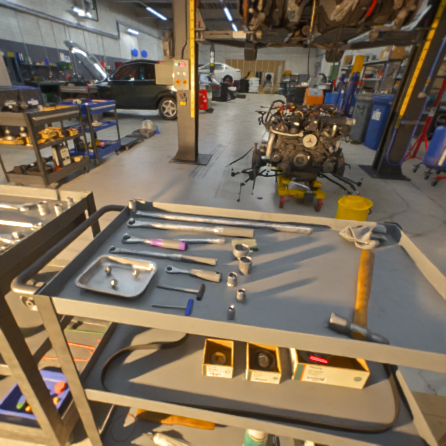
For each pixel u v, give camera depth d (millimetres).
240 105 13477
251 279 652
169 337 870
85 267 672
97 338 1223
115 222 827
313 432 617
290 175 3096
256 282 643
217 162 4466
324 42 4452
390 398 727
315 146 2739
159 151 4991
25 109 3076
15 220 830
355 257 746
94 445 830
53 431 862
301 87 12787
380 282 656
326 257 742
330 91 9786
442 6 3149
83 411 734
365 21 3169
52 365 1106
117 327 898
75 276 641
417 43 3365
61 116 3123
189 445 881
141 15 17256
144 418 921
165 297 591
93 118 4397
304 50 23445
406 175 4159
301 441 902
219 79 18626
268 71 24568
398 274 686
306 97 8848
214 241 778
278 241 807
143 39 18584
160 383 740
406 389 719
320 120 2565
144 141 5692
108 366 776
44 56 10294
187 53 3733
